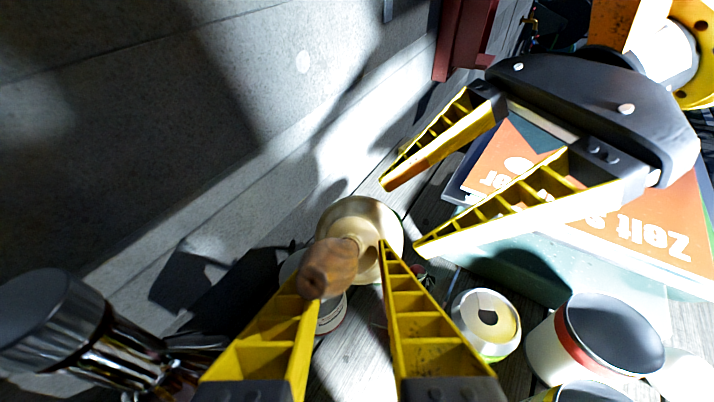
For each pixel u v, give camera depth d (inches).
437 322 4.83
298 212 16.73
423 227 19.10
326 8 12.59
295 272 6.23
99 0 6.47
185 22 8.10
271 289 16.36
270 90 11.61
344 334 14.35
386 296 5.71
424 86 27.48
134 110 7.83
